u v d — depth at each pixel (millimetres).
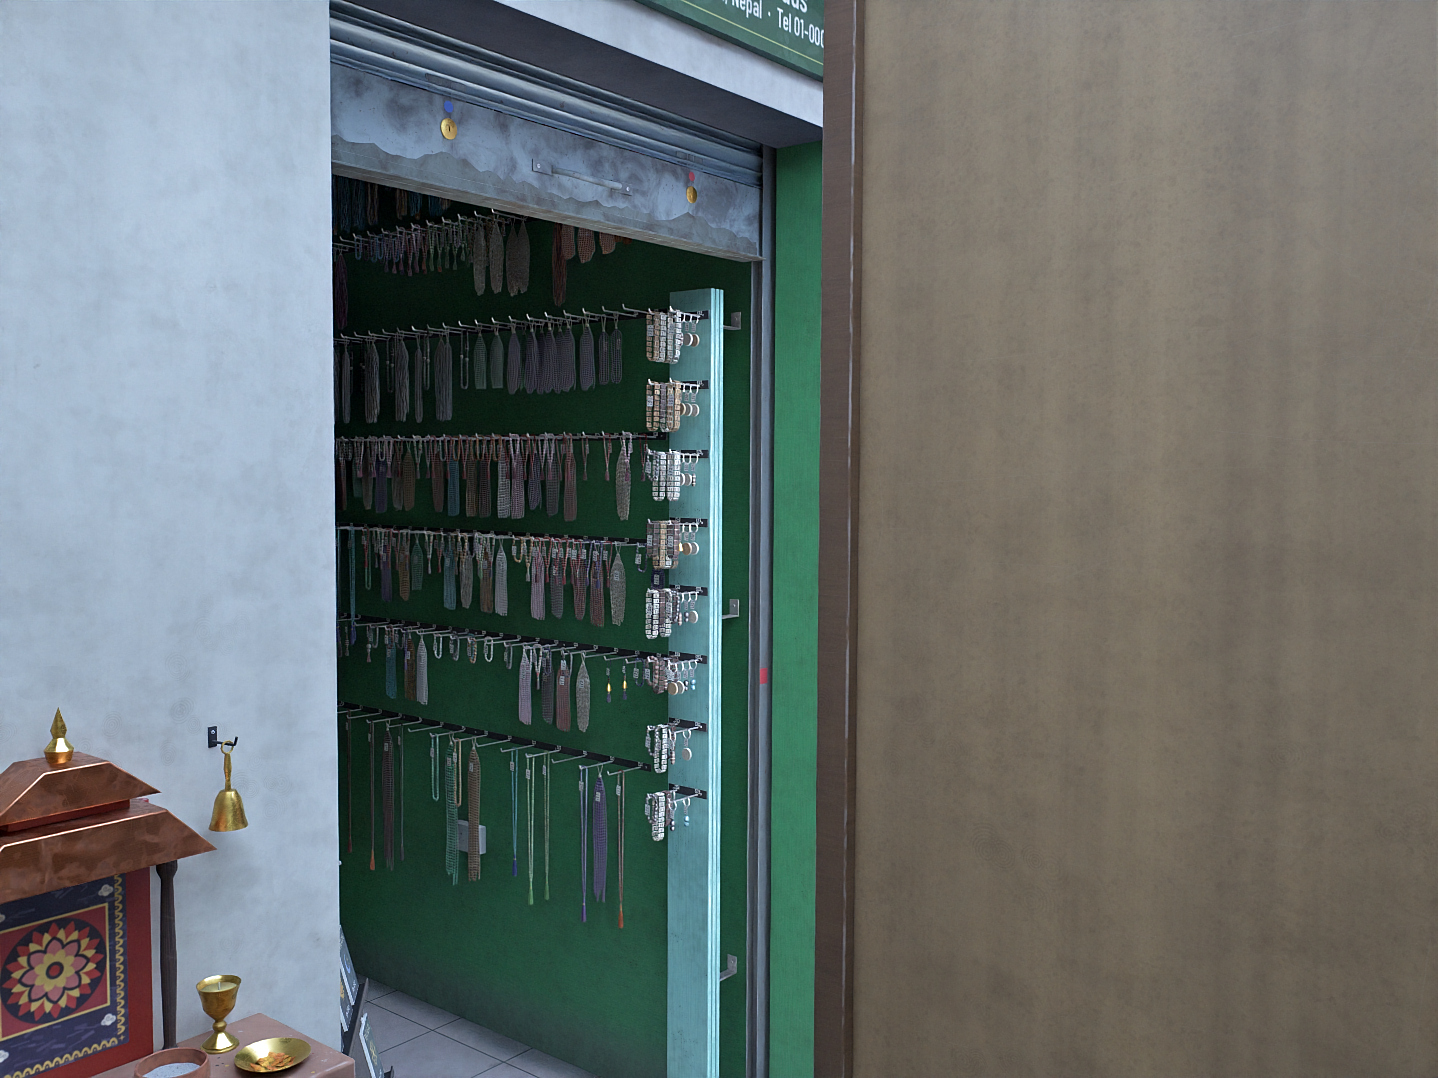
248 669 1840
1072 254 1172
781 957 3238
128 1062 1709
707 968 3252
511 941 3952
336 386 4209
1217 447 1097
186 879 1777
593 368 3467
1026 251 1200
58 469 1618
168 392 1729
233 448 1808
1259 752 1084
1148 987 1154
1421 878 1010
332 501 1941
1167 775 1135
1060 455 1187
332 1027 1978
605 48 2400
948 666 1270
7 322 1564
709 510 3188
